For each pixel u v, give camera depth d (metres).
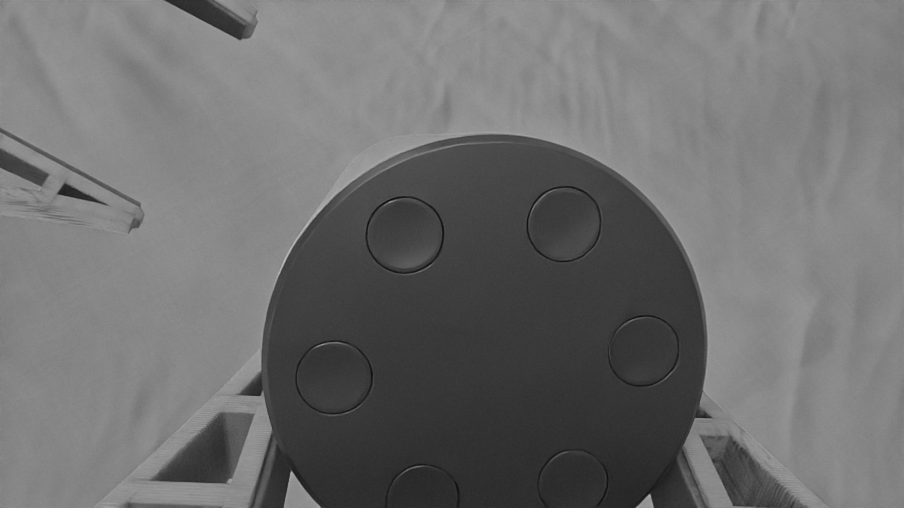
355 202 0.081
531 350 0.085
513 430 0.087
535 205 0.083
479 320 0.084
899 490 0.322
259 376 0.101
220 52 0.356
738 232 0.355
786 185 0.367
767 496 0.091
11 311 0.305
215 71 0.352
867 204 0.368
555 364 0.086
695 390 0.088
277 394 0.083
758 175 0.367
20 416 0.292
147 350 0.306
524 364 0.086
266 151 0.341
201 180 0.333
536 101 0.367
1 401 0.293
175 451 0.086
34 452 0.288
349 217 0.081
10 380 0.296
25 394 0.295
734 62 0.388
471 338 0.085
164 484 0.082
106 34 0.352
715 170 0.365
